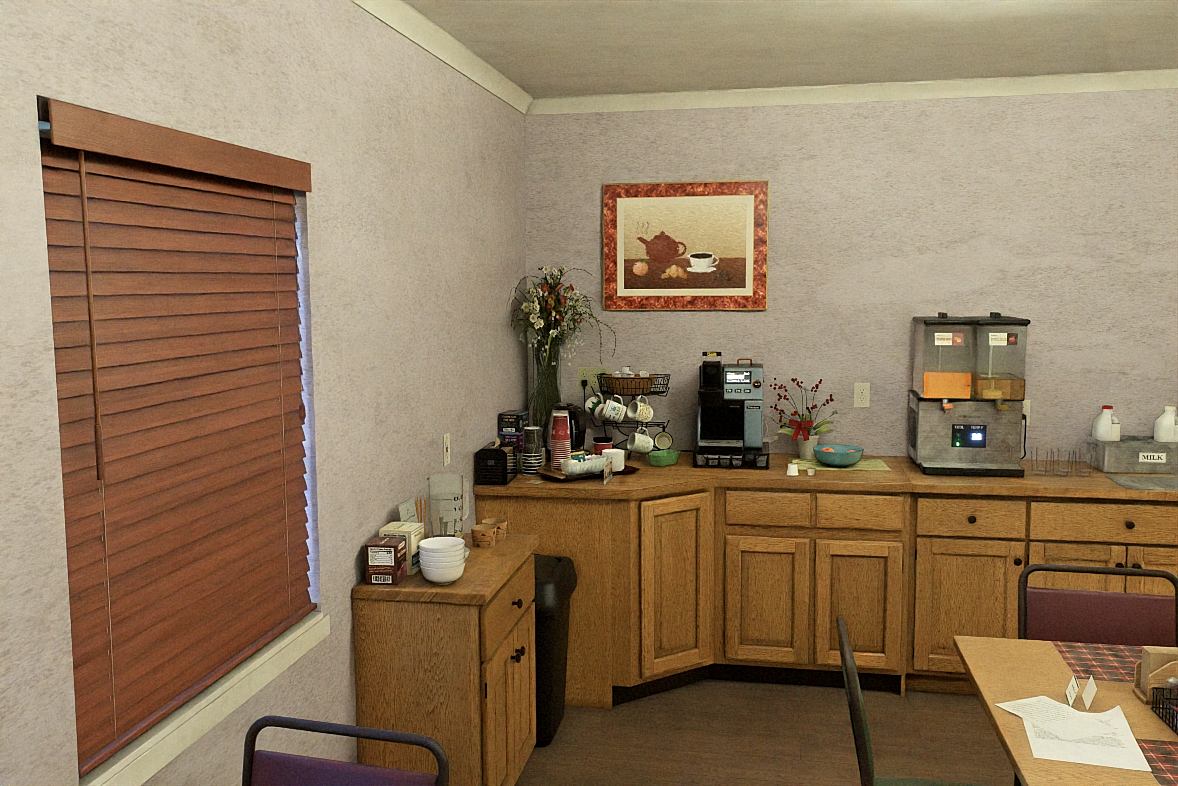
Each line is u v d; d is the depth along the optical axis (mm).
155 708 2138
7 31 1679
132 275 2052
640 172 4991
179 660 2228
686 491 4357
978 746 3959
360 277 3089
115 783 1967
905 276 4827
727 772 3753
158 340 2141
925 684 4476
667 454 4680
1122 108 4591
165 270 2146
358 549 3103
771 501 4387
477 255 4295
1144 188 4610
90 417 1919
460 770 3061
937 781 2713
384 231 3273
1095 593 3169
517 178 4940
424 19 3452
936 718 4206
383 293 3271
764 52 4038
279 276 2653
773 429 5013
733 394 4685
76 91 1840
